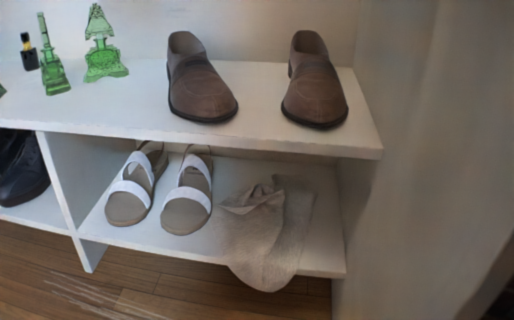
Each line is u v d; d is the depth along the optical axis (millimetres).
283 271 545
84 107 551
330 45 665
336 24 640
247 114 497
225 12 685
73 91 616
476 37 190
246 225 628
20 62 824
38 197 736
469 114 200
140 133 482
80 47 809
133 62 740
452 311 187
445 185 229
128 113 521
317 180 740
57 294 662
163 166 789
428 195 258
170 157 850
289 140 431
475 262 172
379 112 439
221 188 737
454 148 219
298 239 585
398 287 294
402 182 326
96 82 648
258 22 679
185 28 724
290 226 624
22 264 731
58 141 570
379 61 450
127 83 631
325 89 466
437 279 218
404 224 306
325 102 441
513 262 150
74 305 640
